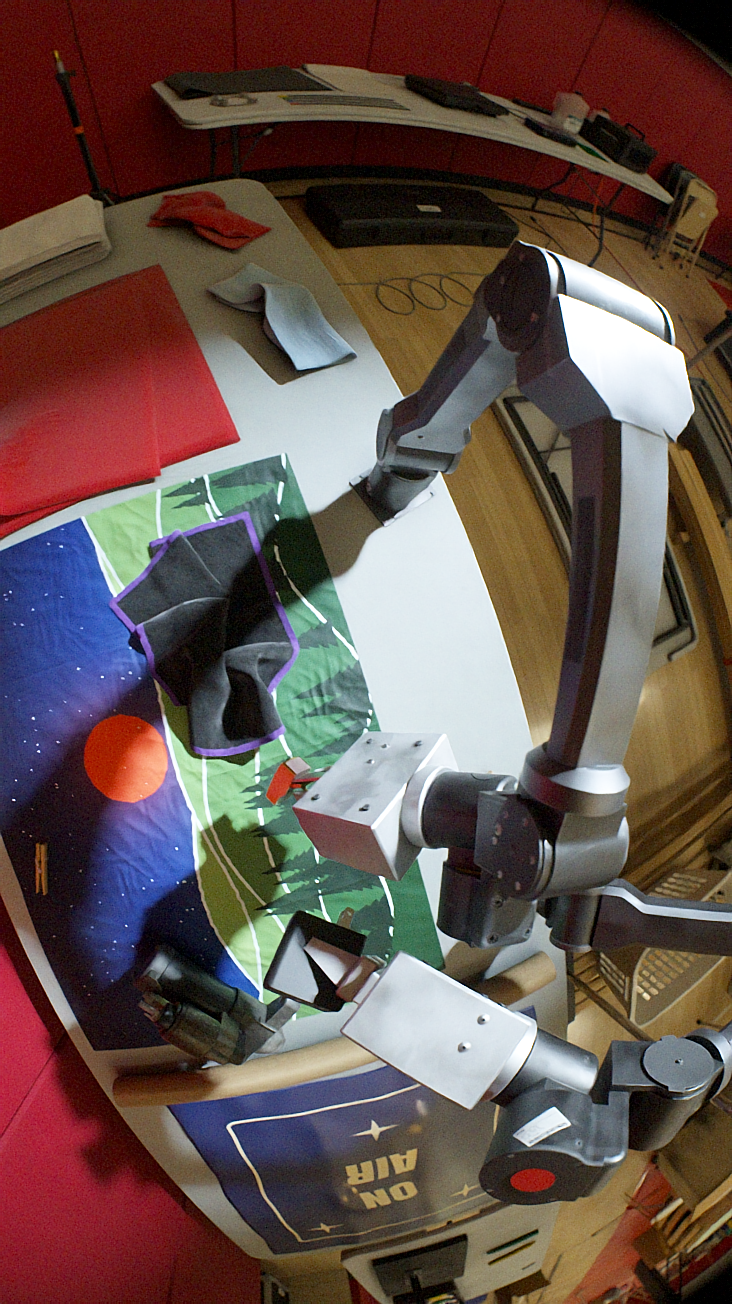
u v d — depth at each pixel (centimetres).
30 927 49.8
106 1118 52.8
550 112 72.2
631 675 15.3
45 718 52.1
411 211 126.3
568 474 130.1
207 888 50.5
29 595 53.3
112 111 82.6
